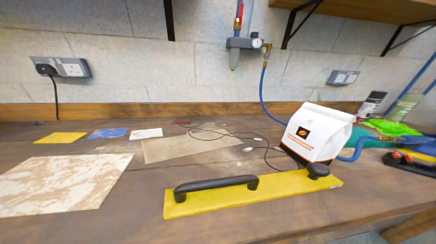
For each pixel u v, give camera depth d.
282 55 0.720
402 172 0.419
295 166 0.424
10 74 0.563
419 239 0.940
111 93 0.671
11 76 0.567
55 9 0.486
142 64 0.627
